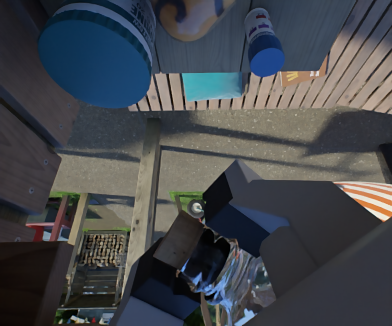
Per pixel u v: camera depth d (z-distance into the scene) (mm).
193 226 60
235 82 1023
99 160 2417
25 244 179
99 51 231
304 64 389
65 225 3162
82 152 2273
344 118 1858
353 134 2055
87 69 250
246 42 354
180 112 1775
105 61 241
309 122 1898
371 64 1026
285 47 361
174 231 57
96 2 224
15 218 283
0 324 153
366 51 979
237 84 1043
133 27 239
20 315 155
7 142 251
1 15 250
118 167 2560
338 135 2066
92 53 233
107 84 268
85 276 5231
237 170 56
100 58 238
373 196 1473
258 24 289
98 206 3759
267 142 2153
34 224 3046
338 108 1752
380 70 1037
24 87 278
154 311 61
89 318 8983
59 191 3170
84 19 206
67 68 248
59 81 264
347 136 2079
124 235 5360
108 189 3121
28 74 284
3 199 247
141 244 1327
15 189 260
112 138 2068
